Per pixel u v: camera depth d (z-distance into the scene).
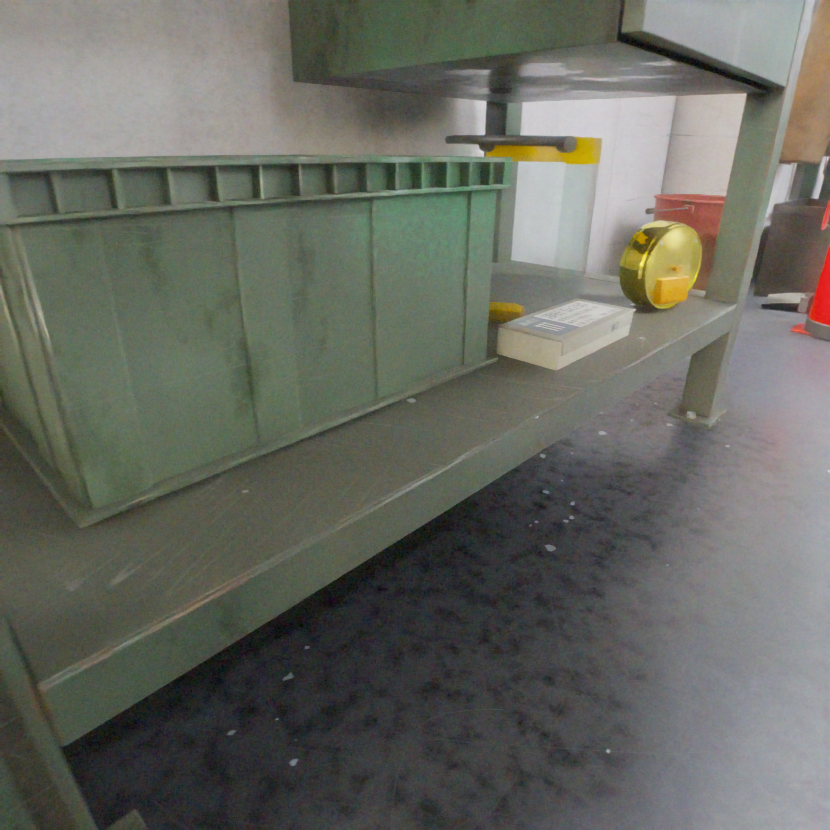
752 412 0.963
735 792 0.383
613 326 0.642
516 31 0.486
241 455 0.387
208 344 0.352
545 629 0.522
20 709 0.229
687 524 0.670
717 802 0.377
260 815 0.370
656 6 0.425
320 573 0.341
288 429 0.415
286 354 0.394
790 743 0.415
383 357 0.465
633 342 0.663
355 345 0.443
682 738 0.421
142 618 0.267
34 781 0.243
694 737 0.422
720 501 0.715
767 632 0.516
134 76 0.660
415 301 0.477
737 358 1.219
